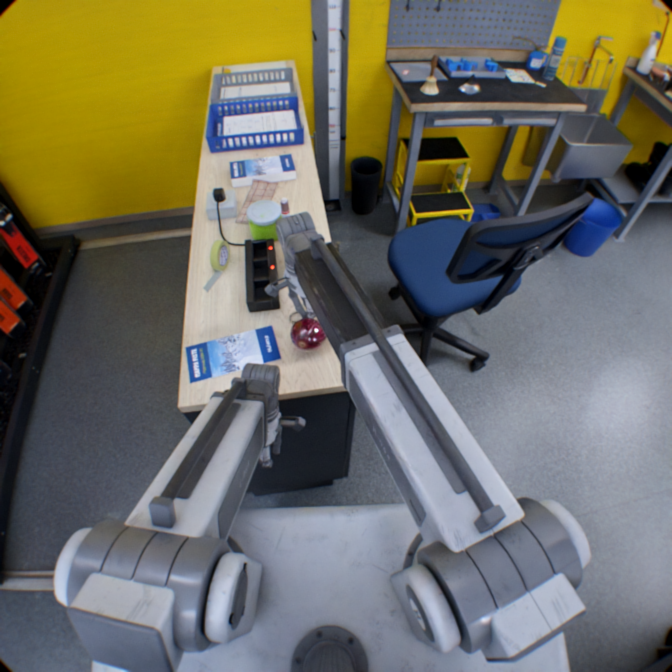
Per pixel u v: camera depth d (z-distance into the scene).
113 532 0.357
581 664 1.233
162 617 0.297
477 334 2.027
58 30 1.537
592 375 1.899
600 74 2.093
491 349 1.978
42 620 1.283
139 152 2.132
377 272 2.258
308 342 0.870
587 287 2.219
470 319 2.080
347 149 2.335
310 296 0.639
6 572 1.363
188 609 0.313
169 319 2.060
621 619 1.309
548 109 1.748
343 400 0.943
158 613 0.298
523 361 1.941
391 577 0.460
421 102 1.669
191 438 0.514
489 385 1.866
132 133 2.035
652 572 1.396
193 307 0.995
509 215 2.554
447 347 1.982
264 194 1.241
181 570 0.331
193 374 0.887
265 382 0.698
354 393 0.522
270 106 1.503
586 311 2.121
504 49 1.939
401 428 0.435
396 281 2.221
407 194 2.124
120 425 1.734
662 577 1.381
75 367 1.893
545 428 1.747
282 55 1.848
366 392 0.470
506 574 0.329
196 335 0.948
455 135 2.351
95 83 1.783
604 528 1.503
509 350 1.976
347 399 0.942
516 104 1.714
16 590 1.330
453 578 0.330
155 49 1.718
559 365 1.930
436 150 2.218
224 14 1.652
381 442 0.468
